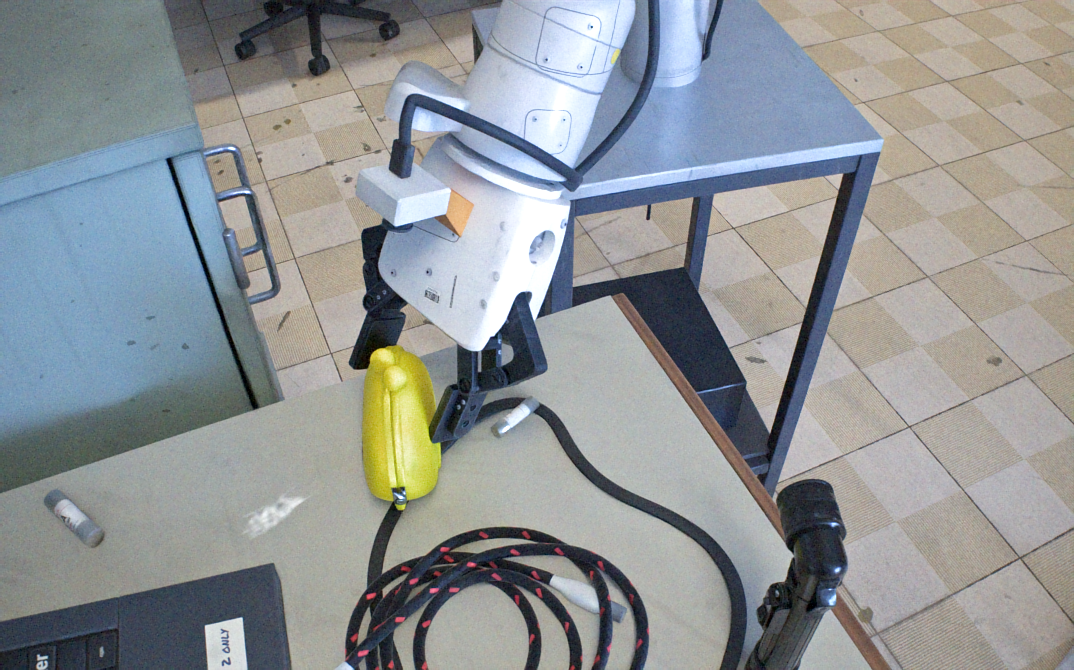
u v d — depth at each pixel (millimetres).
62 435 668
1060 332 1788
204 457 621
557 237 520
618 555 566
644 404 647
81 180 535
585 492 598
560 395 654
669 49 963
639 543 572
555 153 493
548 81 472
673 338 1351
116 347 635
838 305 1848
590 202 899
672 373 666
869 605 1399
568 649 525
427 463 554
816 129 942
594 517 585
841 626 530
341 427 637
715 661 518
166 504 595
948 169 2162
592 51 470
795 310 1839
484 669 517
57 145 531
